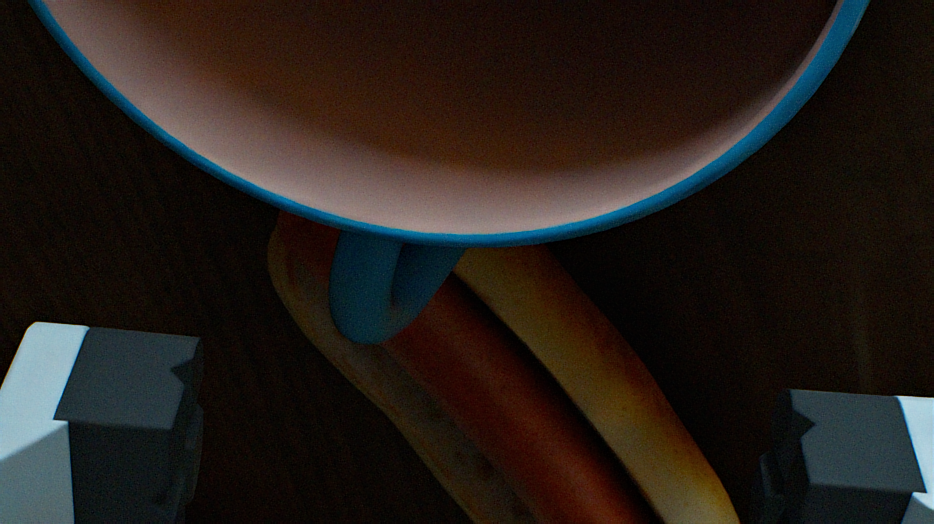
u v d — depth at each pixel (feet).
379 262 0.721
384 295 0.738
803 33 0.600
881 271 1.021
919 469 0.459
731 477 1.165
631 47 0.745
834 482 0.452
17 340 1.312
